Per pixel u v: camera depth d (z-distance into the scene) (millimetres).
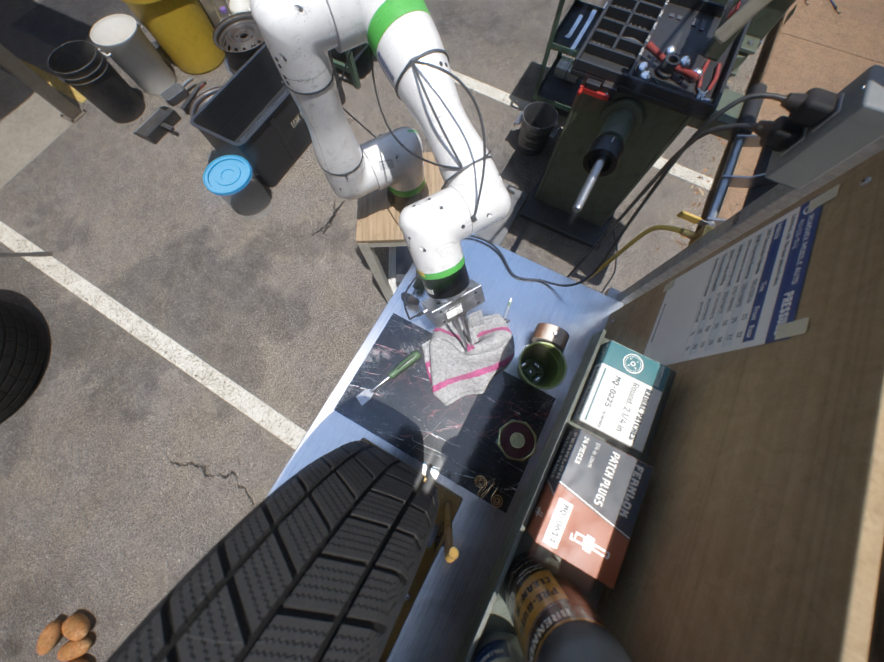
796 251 385
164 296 1900
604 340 506
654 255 1930
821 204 384
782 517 263
